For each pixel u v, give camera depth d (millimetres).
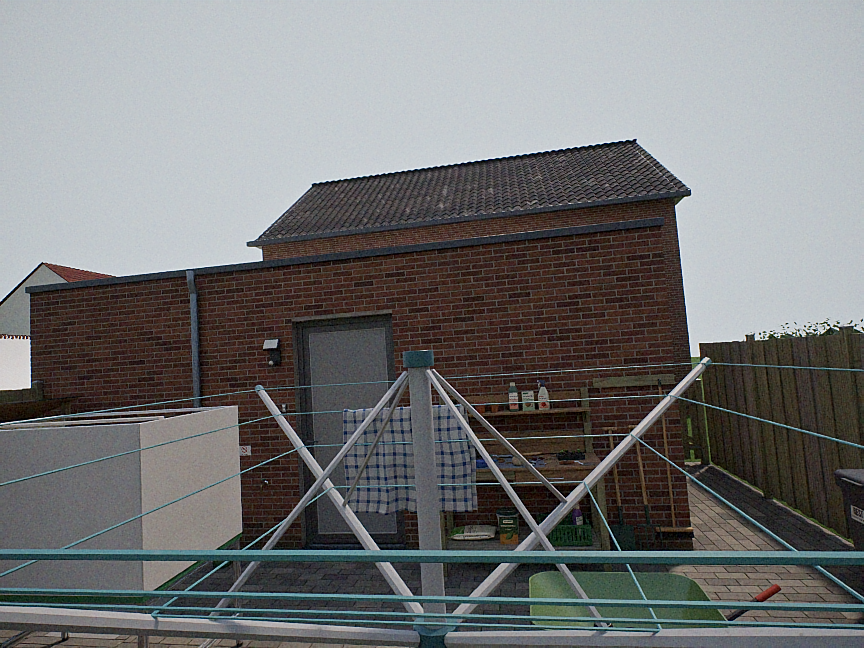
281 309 5114
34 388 5503
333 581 4134
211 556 175
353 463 1556
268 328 5128
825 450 4416
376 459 1552
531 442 4540
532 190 14218
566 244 4629
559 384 4563
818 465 4507
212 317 5253
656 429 4389
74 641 3448
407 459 1531
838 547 4138
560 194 13562
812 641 416
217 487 3098
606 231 4564
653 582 2588
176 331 5321
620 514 4241
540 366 4604
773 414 5283
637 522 4372
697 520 4986
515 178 15548
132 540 2463
